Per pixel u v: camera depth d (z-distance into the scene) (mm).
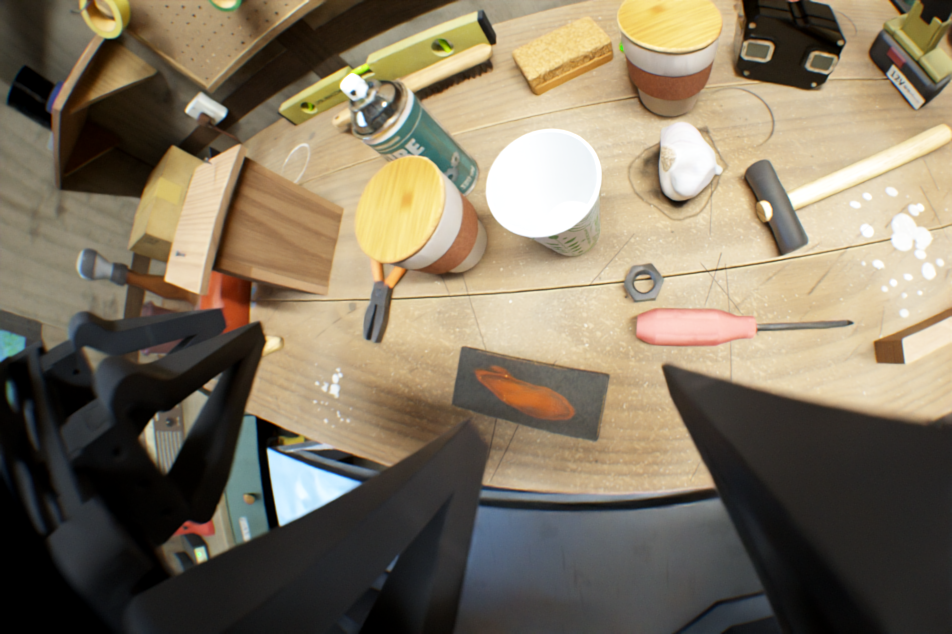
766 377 230
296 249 350
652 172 317
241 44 365
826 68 249
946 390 150
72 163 324
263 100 537
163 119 488
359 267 389
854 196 245
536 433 272
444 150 307
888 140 243
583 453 255
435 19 445
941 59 179
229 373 84
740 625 148
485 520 277
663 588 203
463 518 52
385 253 242
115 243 503
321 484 340
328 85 475
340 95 503
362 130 245
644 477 233
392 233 246
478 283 335
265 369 395
